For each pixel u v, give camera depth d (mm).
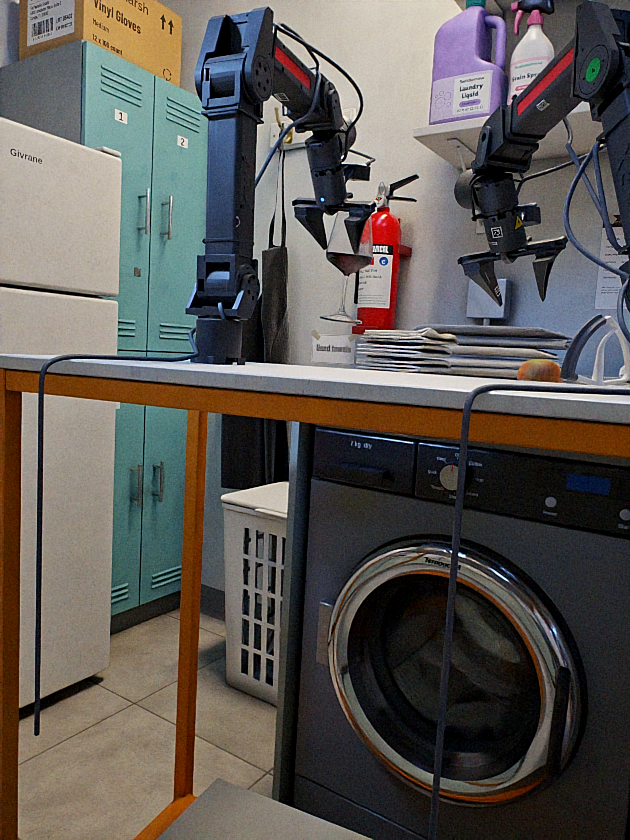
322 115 1021
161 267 2091
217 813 997
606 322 966
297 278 2044
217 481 2284
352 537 1199
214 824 974
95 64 1815
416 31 1776
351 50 1892
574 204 1572
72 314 1612
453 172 1739
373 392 551
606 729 966
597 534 959
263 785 1439
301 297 2039
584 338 952
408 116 1803
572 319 1589
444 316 1775
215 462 2284
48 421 1588
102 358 736
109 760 1494
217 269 851
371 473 1135
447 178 1749
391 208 1847
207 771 1475
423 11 1762
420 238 1802
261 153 2097
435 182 1769
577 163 792
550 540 997
